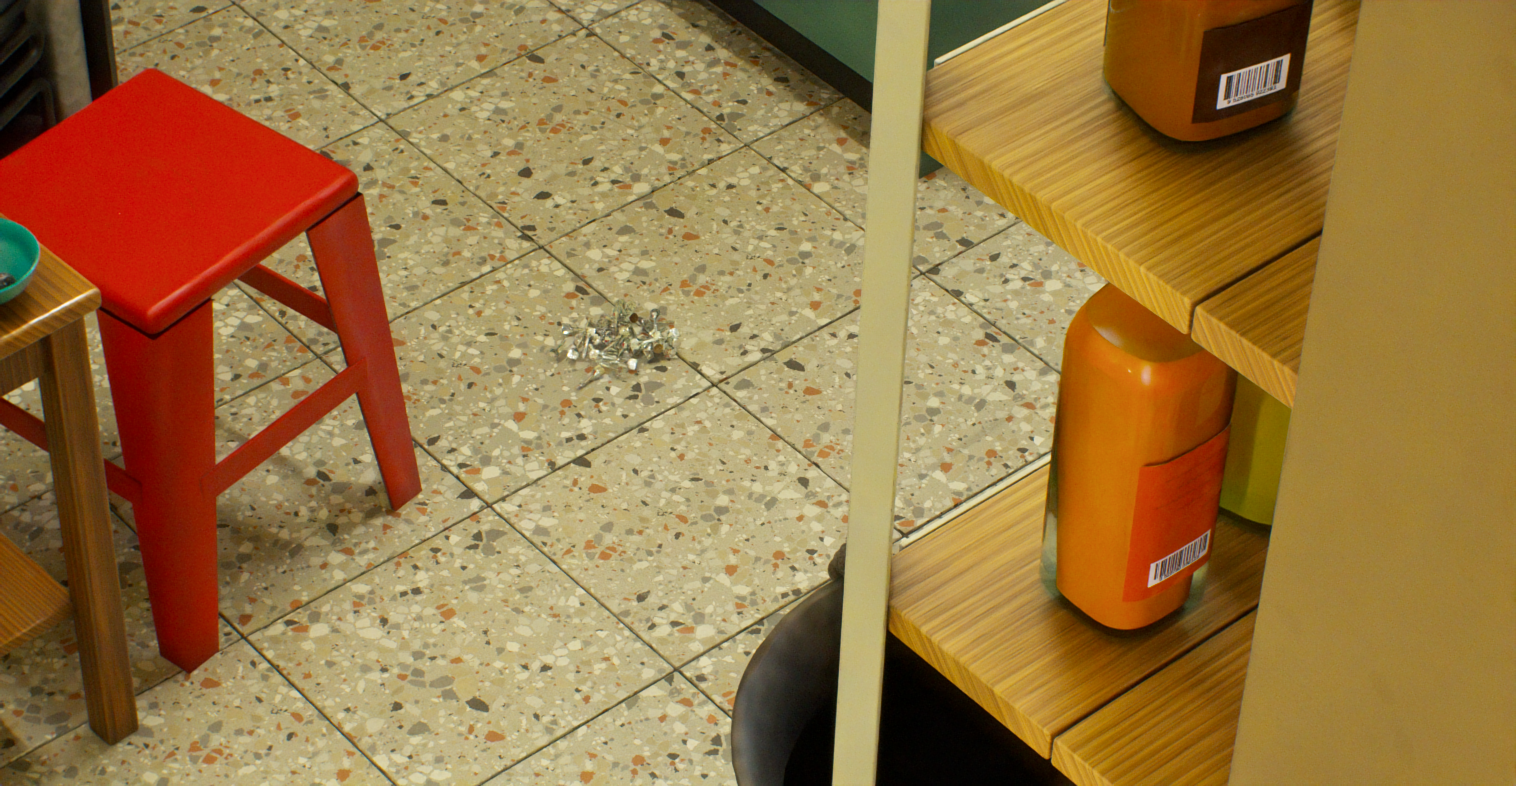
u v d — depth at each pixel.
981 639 1.816
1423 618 1.340
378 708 3.352
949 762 3.010
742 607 3.468
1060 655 1.808
